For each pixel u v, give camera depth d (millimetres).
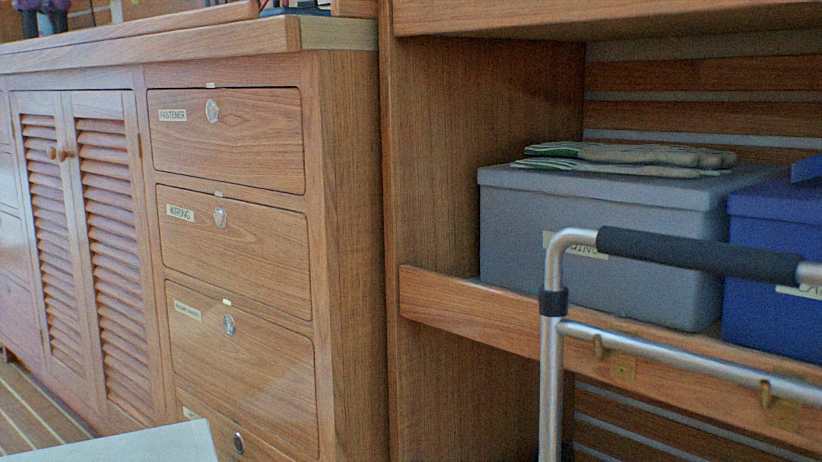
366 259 869
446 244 924
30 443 1666
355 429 896
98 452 985
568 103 1076
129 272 1291
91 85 1262
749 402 576
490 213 913
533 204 861
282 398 950
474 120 929
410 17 783
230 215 973
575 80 1081
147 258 1204
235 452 1079
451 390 973
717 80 950
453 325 812
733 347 584
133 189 1201
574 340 692
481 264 939
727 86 942
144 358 1305
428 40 850
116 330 1385
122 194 1272
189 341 1135
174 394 1213
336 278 839
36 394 1932
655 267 757
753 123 925
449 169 908
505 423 1075
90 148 1343
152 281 1205
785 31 887
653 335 629
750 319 693
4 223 1842
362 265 866
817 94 872
